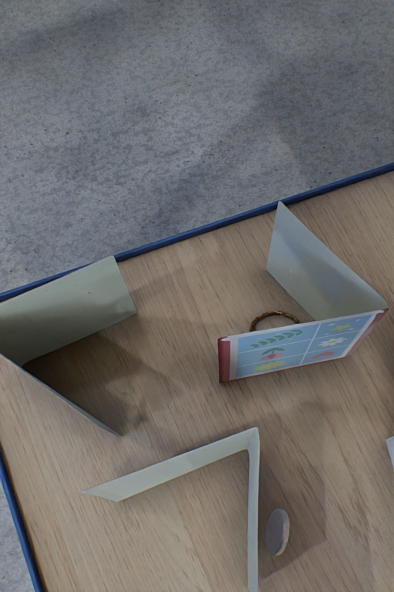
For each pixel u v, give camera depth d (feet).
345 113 2.845
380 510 1.649
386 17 3.058
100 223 2.673
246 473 1.699
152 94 2.932
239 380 1.801
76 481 1.709
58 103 2.933
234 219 1.980
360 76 2.924
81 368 1.834
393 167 2.040
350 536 1.628
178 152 2.799
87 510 1.679
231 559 1.618
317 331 1.463
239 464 1.709
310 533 1.634
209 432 1.746
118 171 2.773
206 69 2.977
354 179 2.020
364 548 1.615
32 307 1.521
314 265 1.584
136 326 1.878
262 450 1.721
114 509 1.677
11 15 3.163
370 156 2.750
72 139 2.850
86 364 1.838
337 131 2.809
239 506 1.667
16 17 3.156
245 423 1.752
